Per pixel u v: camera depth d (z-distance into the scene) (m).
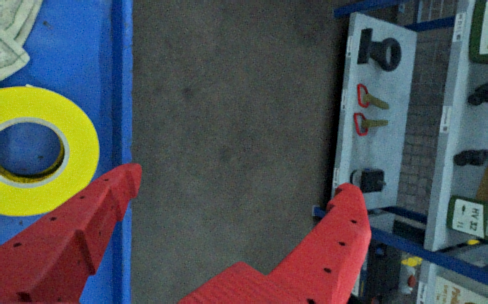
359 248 0.081
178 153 1.181
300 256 0.076
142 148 1.111
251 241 1.407
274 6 1.318
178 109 1.160
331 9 1.481
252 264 1.426
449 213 1.133
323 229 0.085
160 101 1.123
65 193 0.231
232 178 1.316
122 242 0.254
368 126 1.458
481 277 1.004
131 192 0.114
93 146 0.237
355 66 1.420
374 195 1.607
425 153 2.043
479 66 1.128
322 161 1.573
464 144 1.144
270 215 1.445
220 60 1.222
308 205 1.561
